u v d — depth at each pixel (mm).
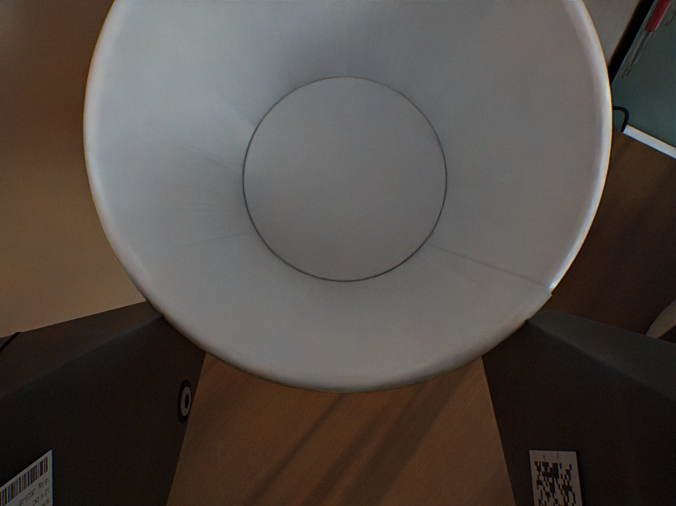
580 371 69
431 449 244
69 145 162
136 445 79
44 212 168
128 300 227
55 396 57
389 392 258
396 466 242
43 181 162
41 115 149
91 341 70
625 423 58
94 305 212
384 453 245
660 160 310
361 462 244
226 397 262
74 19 141
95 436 66
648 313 267
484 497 233
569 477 71
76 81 152
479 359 262
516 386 94
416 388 258
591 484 65
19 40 133
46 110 149
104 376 68
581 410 68
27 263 174
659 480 51
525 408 89
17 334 73
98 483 67
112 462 71
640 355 66
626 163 311
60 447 58
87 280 201
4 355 62
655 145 879
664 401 51
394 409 254
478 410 251
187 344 105
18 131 146
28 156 153
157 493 89
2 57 132
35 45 137
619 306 270
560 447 75
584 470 67
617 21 728
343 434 250
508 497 233
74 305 203
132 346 77
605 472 62
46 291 188
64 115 155
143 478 82
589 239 289
